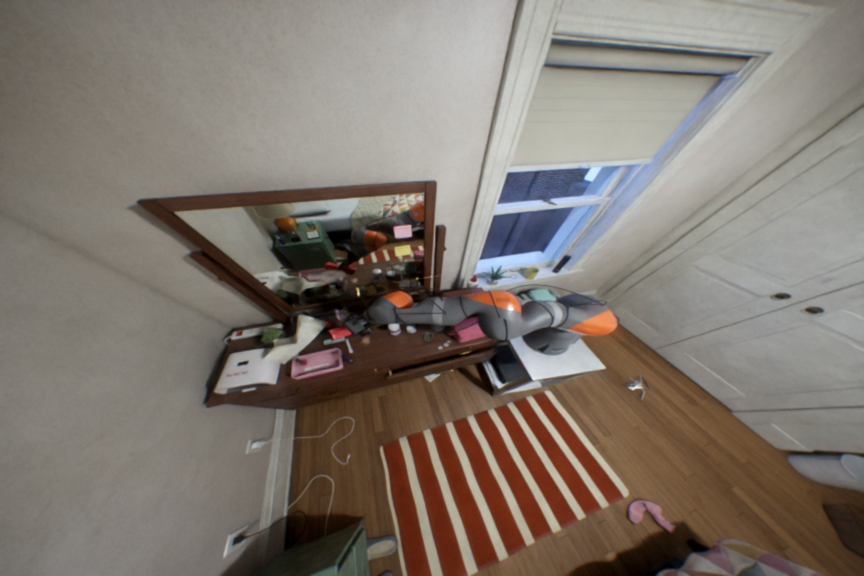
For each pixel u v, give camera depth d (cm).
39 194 53.4
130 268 75.6
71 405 56.3
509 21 49.1
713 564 85.9
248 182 62.7
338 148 61.3
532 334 110.3
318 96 51.4
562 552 106.1
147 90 44.3
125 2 36.1
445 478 125.6
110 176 54.0
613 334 205.1
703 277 148.7
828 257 105.8
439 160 71.5
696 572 85.1
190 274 83.9
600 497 120.5
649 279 178.8
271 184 64.7
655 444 140.0
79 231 62.2
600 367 104.7
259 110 50.9
